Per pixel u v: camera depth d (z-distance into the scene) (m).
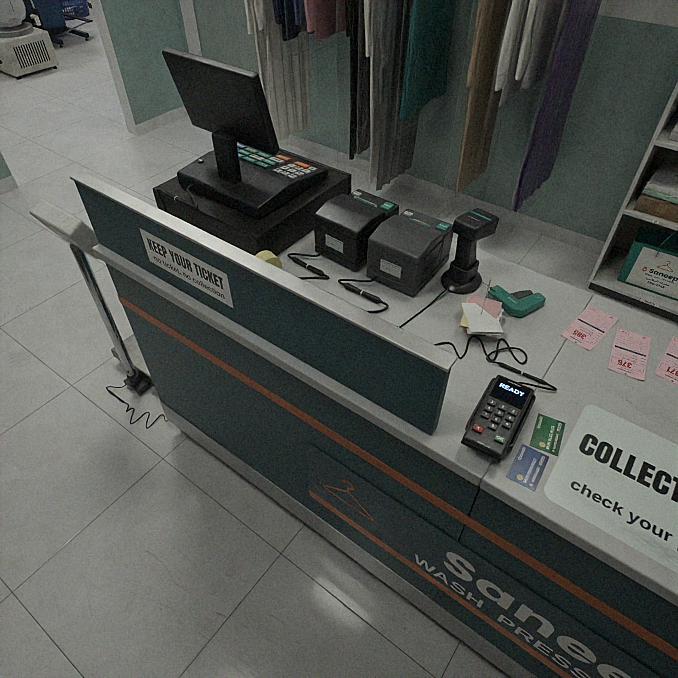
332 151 3.725
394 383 0.971
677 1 2.139
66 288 2.732
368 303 1.275
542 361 1.140
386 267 1.276
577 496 0.912
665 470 0.949
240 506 1.869
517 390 1.020
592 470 0.949
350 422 1.154
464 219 1.191
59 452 2.026
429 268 1.288
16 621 1.599
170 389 1.805
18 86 4.785
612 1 2.268
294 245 1.447
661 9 2.184
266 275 1.020
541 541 0.970
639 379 1.105
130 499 1.887
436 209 3.302
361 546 1.557
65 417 2.144
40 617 1.607
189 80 1.275
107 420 2.134
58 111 4.381
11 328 2.517
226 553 1.749
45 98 4.583
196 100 1.322
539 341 1.184
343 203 1.346
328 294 0.980
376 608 1.629
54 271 2.835
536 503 0.903
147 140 3.994
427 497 1.134
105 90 4.724
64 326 2.528
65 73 5.034
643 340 1.186
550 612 1.097
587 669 1.142
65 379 2.289
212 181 1.416
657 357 1.150
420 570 1.386
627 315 1.247
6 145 3.922
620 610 0.944
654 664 0.978
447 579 1.315
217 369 1.443
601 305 1.273
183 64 1.240
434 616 1.516
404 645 1.557
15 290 2.719
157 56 3.894
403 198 3.396
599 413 1.040
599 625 1.015
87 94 4.654
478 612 1.316
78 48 5.582
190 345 1.457
